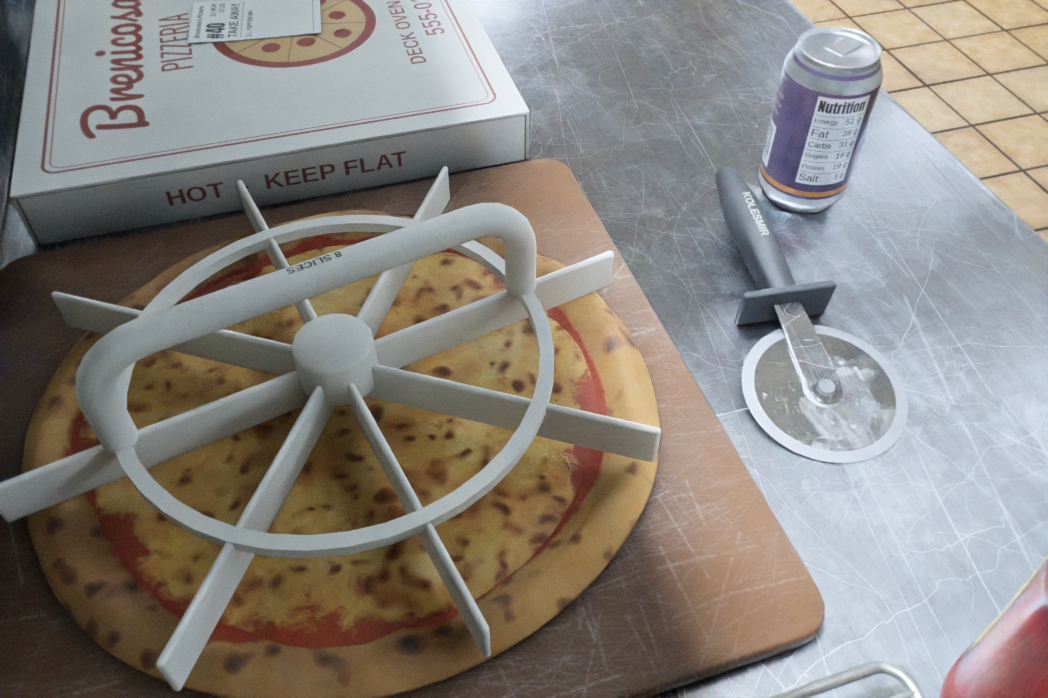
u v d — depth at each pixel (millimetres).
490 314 530
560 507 476
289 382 485
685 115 764
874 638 447
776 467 517
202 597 398
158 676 412
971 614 456
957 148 2247
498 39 850
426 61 736
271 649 420
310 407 469
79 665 423
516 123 691
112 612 423
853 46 606
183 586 443
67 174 629
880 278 626
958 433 535
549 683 418
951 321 598
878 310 605
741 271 631
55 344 562
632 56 830
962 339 587
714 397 553
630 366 524
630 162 718
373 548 419
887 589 465
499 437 507
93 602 429
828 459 520
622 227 663
